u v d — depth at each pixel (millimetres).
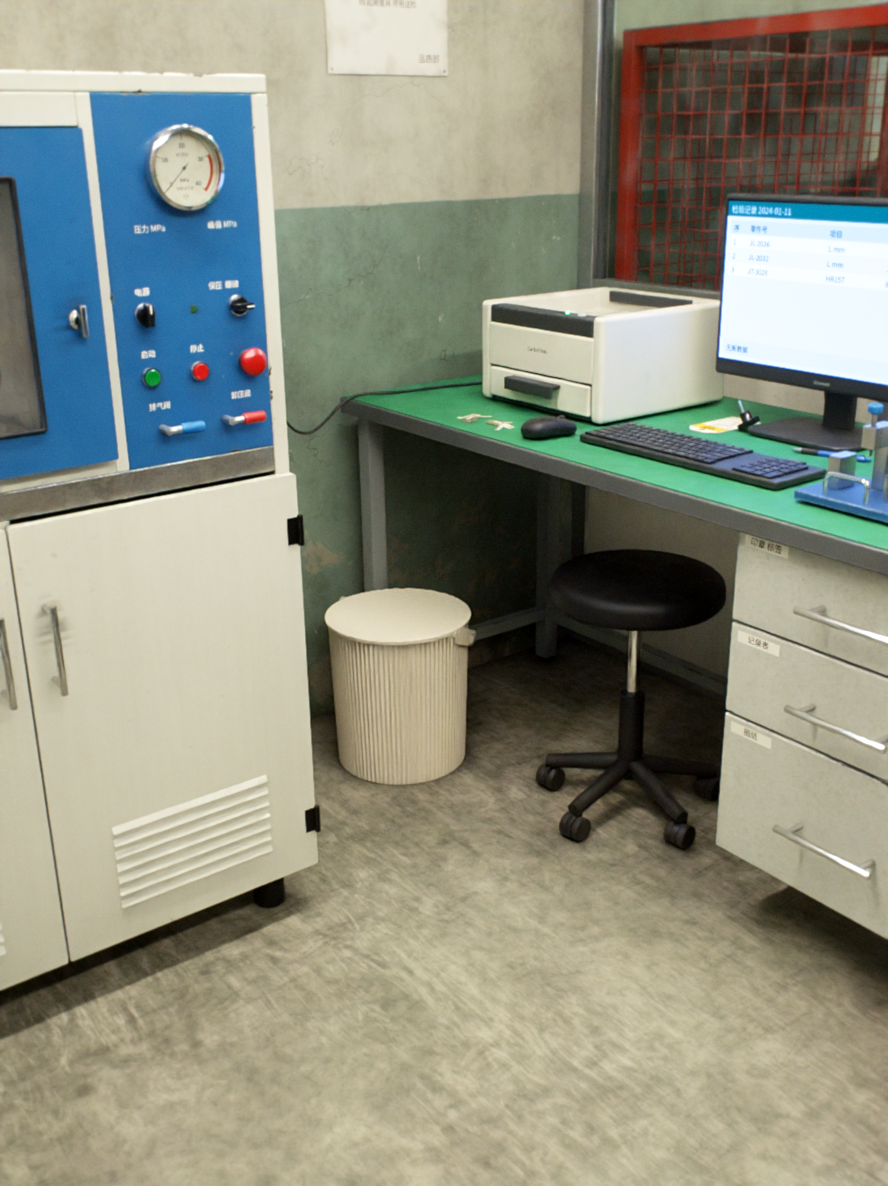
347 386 2691
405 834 2404
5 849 1775
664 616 2177
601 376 2279
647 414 2382
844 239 2073
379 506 2709
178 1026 1893
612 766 2429
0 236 1907
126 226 1652
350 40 2465
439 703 2547
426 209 2688
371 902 2192
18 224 1545
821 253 2115
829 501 1783
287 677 1994
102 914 1905
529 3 2702
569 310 2621
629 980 1981
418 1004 1933
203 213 1712
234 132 1707
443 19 2579
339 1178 1613
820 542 1708
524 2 2694
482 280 2833
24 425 1914
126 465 1746
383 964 2028
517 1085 1766
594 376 2290
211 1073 1797
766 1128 1683
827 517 1763
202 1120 1711
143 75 1611
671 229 3152
